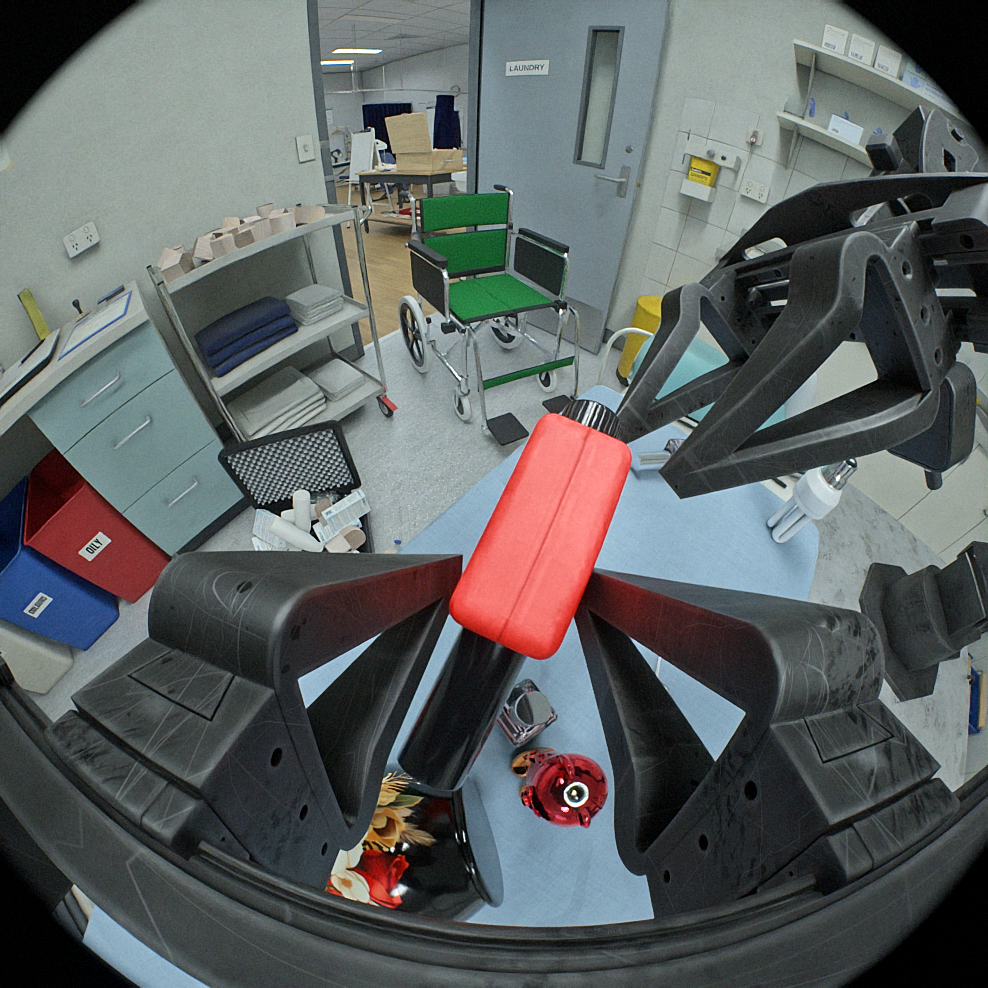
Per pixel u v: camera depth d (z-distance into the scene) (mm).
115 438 687
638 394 135
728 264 134
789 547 302
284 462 1061
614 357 2024
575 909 138
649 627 53
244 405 1285
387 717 56
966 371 65
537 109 1167
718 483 81
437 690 81
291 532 1005
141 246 747
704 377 141
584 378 1870
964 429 71
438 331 2111
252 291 1228
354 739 51
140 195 626
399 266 2856
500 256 1513
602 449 87
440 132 5411
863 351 778
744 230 1145
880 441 56
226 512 1229
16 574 525
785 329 61
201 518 1074
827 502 238
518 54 965
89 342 508
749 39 495
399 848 105
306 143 941
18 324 494
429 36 3656
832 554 362
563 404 1575
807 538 309
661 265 1561
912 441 98
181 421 849
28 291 433
